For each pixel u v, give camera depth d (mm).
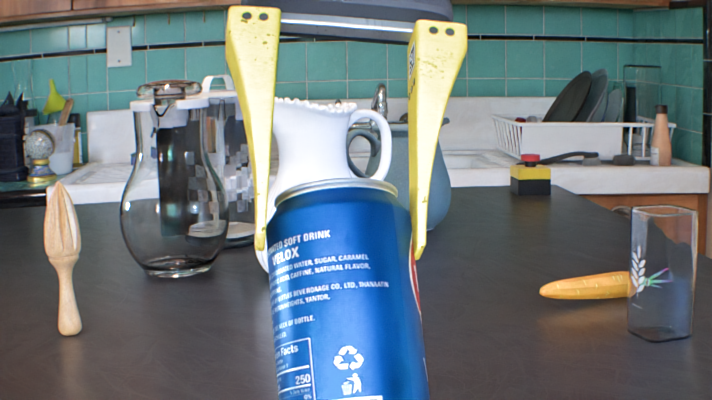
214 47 2683
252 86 445
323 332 409
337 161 1260
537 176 2010
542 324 1092
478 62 2781
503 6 2749
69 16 2406
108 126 2669
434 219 1624
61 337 1062
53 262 1040
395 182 1588
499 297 1210
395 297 419
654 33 2638
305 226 419
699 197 2388
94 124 2663
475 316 1128
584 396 866
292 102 1221
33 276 1364
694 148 2434
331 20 475
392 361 411
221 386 905
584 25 2788
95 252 1522
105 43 2641
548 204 1903
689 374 916
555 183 2306
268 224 436
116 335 1069
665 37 2564
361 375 405
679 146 2532
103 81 2666
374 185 432
